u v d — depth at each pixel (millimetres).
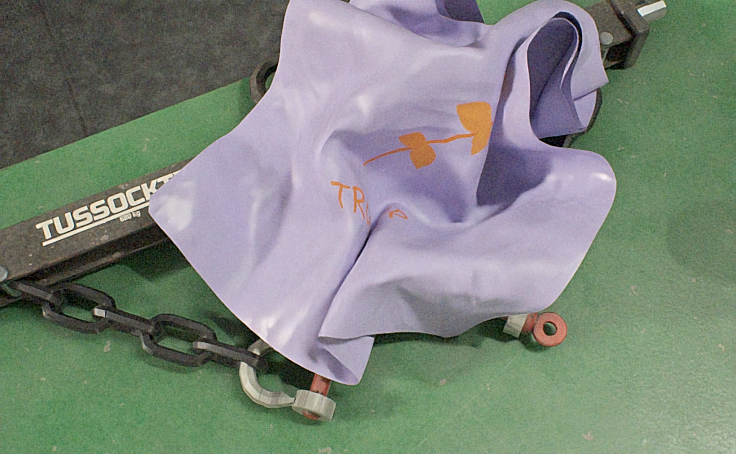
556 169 542
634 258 555
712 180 579
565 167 537
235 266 518
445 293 470
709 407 513
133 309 541
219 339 532
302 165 532
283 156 544
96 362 526
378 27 491
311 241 515
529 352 528
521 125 494
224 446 504
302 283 497
